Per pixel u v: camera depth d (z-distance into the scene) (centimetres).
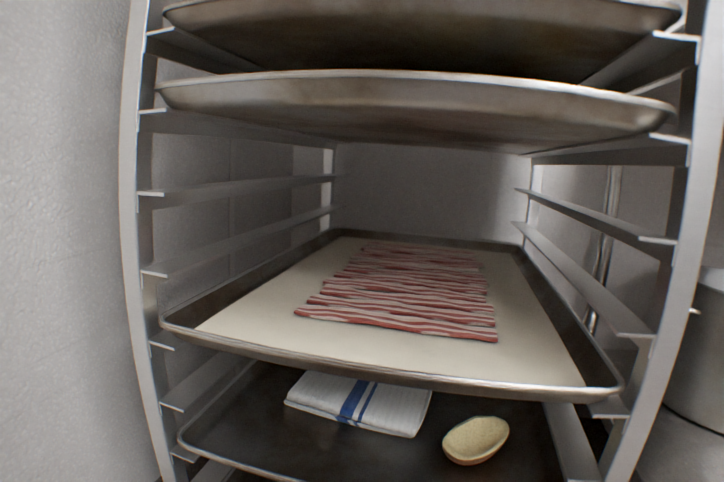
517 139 46.3
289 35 34.5
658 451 53.5
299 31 33.2
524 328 45.5
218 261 77.4
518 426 49.5
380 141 81.0
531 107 26.1
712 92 21.6
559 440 35.6
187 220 65.9
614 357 90.4
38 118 33.9
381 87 27.9
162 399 38.7
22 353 34.2
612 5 22.6
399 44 36.2
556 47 30.3
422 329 43.6
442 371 35.3
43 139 35.0
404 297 53.6
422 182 103.3
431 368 35.8
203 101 31.7
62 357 39.8
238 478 53.9
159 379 38.6
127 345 52.4
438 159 101.3
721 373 56.1
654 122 24.1
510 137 44.8
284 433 46.6
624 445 27.7
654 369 26.1
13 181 32.1
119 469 48.8
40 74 33.1
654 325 26.4
